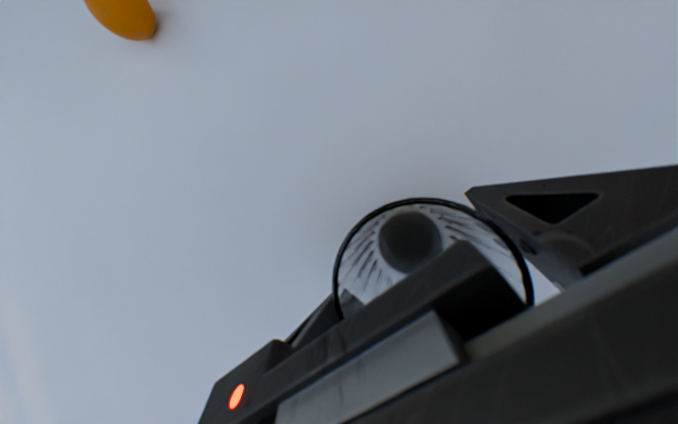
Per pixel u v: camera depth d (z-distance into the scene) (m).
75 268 0.272
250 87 0.205
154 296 0.240
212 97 0.215
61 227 0.277
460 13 0.160
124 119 0.246
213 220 0.218
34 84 0.284
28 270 0.296
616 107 0.139
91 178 0.261
